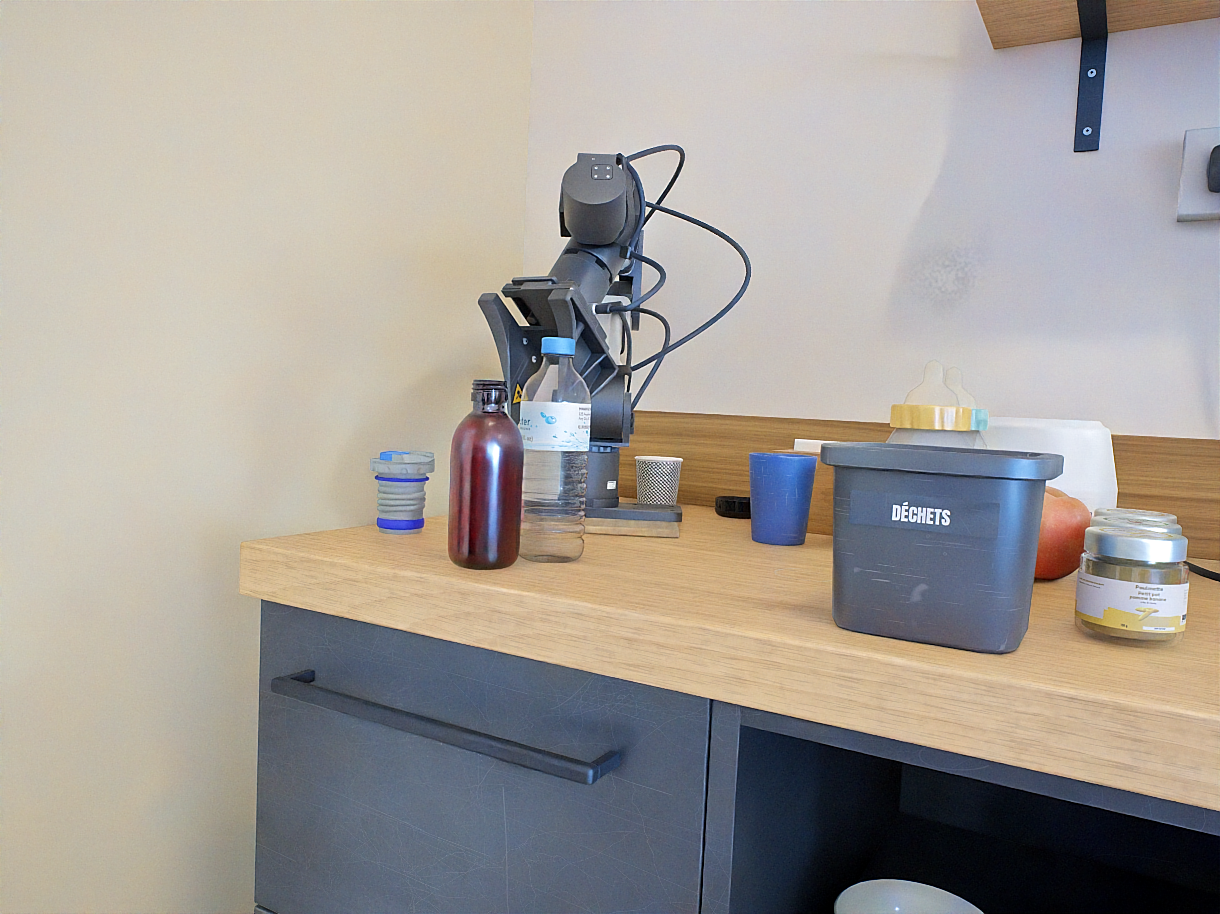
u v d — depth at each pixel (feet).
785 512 2.797
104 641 2.676
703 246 3.868
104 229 2.589
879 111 3.483
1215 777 1.344
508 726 2.091
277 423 3.160
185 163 2.791
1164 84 3.016
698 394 3.900
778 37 3.675
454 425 3.984
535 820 2.060
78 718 2.624
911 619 1.676
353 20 3.328
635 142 4.017
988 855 2.981
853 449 1.681
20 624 2.467
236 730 3.103
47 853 2.575
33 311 2.439
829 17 3.569
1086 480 2.617
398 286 3.625
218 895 3.087
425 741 2.220
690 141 3.884
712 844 1.839
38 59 2.406
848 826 2.637
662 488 3.684
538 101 4.268
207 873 3.042
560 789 2.023
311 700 2.233
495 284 4.165
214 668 3.009
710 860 1.843
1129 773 1.400
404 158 3.603
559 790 2.024
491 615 2.015
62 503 2.542
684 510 3.643
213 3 2.835
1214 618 2.027
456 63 3.829
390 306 3.594
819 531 3.115
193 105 2.801
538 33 4.257
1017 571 1.603
